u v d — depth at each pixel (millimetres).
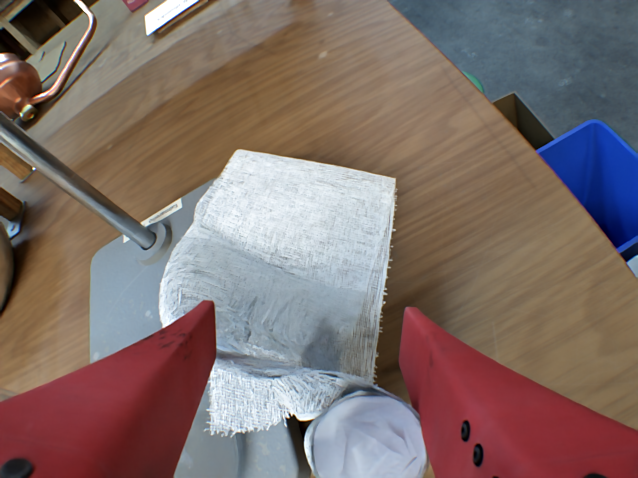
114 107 487
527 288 204
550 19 1451
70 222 404
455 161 257
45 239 411
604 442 56
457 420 76
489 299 210
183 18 538
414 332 112
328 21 389
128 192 383
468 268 222
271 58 395
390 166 275
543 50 1393
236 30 454
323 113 326
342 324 183
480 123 263
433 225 243
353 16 377
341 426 100
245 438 204
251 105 369
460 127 268
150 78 483
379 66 328
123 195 384
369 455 97
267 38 417
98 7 778
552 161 824
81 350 311
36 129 578
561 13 1444
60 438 55
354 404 102
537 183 228
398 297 231
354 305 190
